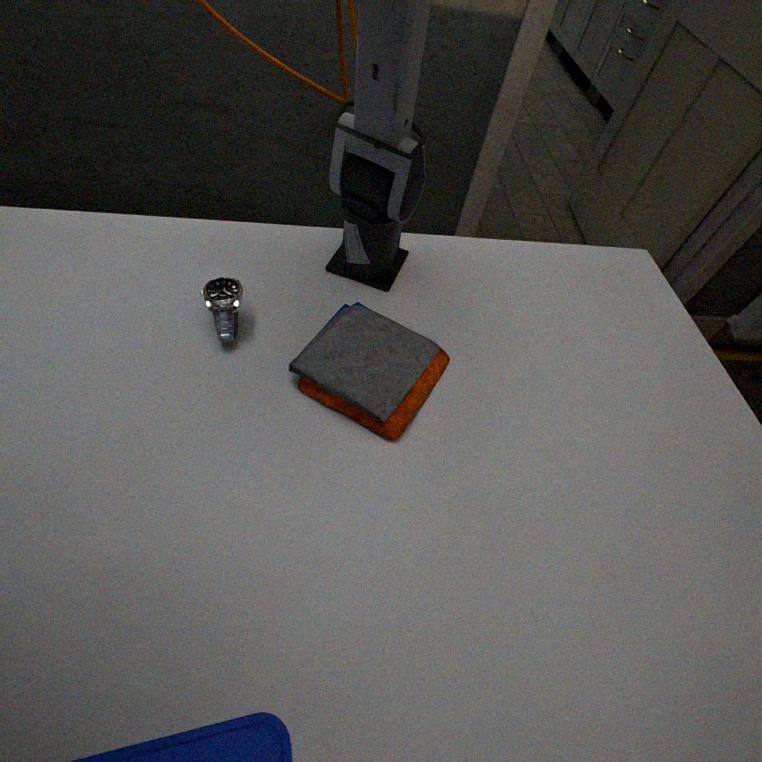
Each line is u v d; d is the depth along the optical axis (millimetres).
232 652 329
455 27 898
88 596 337
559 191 2395
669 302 651
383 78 396
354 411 452
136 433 417
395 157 448
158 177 1105
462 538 403
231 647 331
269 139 1051
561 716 335
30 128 992
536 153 2617
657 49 1723
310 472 419
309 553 377
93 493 380
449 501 422
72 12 834
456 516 414
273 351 495
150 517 376
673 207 1591
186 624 335
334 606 356
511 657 353
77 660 314
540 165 2537
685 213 1514
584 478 458
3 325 465
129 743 293
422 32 377
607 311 619
